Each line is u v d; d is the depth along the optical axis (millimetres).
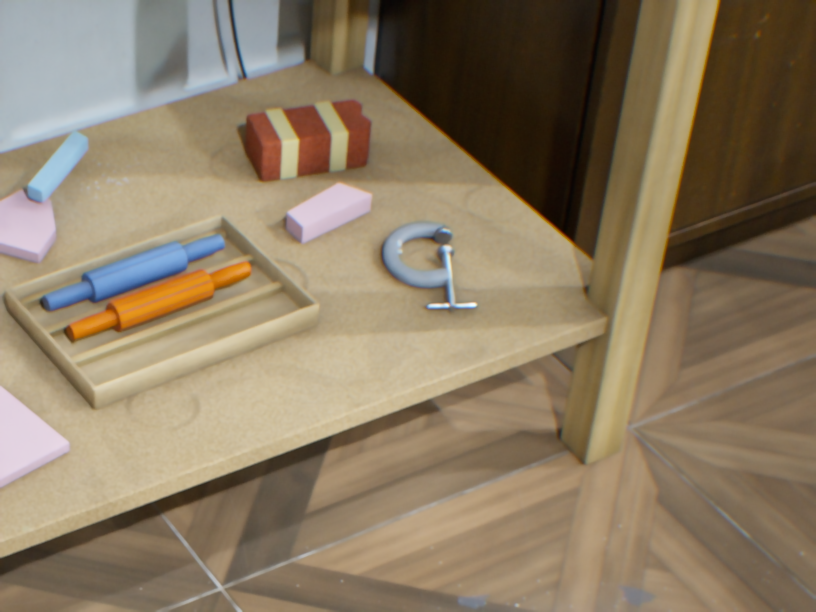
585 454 2000
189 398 1807
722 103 2054
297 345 1860
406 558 1917
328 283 1926
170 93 2196
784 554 1918
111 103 2166
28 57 2076
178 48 2162
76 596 1884
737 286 2214
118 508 1724
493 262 1948
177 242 1918
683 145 1764
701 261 2247
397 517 1959
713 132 2077
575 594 1882
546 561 1913
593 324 1882
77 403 1803
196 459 1749
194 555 1924
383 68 2293
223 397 1808
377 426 2053
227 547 1929
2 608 1874
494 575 1900
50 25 2064
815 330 2158
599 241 1857
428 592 1885
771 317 2175
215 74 2209
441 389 1834
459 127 2196
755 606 1869
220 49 2191
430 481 1994
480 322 1882
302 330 1873
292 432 1774
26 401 1806
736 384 2097
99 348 1840
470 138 2184
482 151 2172
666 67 1691
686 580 1894
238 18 2176
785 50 2049
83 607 1874
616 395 1955
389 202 2020
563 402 2077
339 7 2134
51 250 1967
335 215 1979
